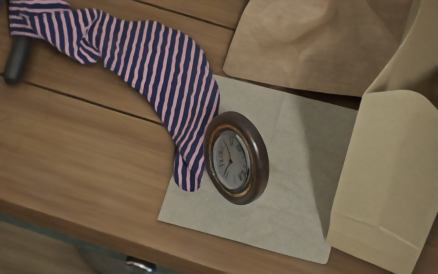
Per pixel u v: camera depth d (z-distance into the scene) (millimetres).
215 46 1260
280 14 1265
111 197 1186
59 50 1245
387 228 1092
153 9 1279
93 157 1205
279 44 1249
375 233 1107
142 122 1221
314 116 1223
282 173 1196
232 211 1178
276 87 1239
